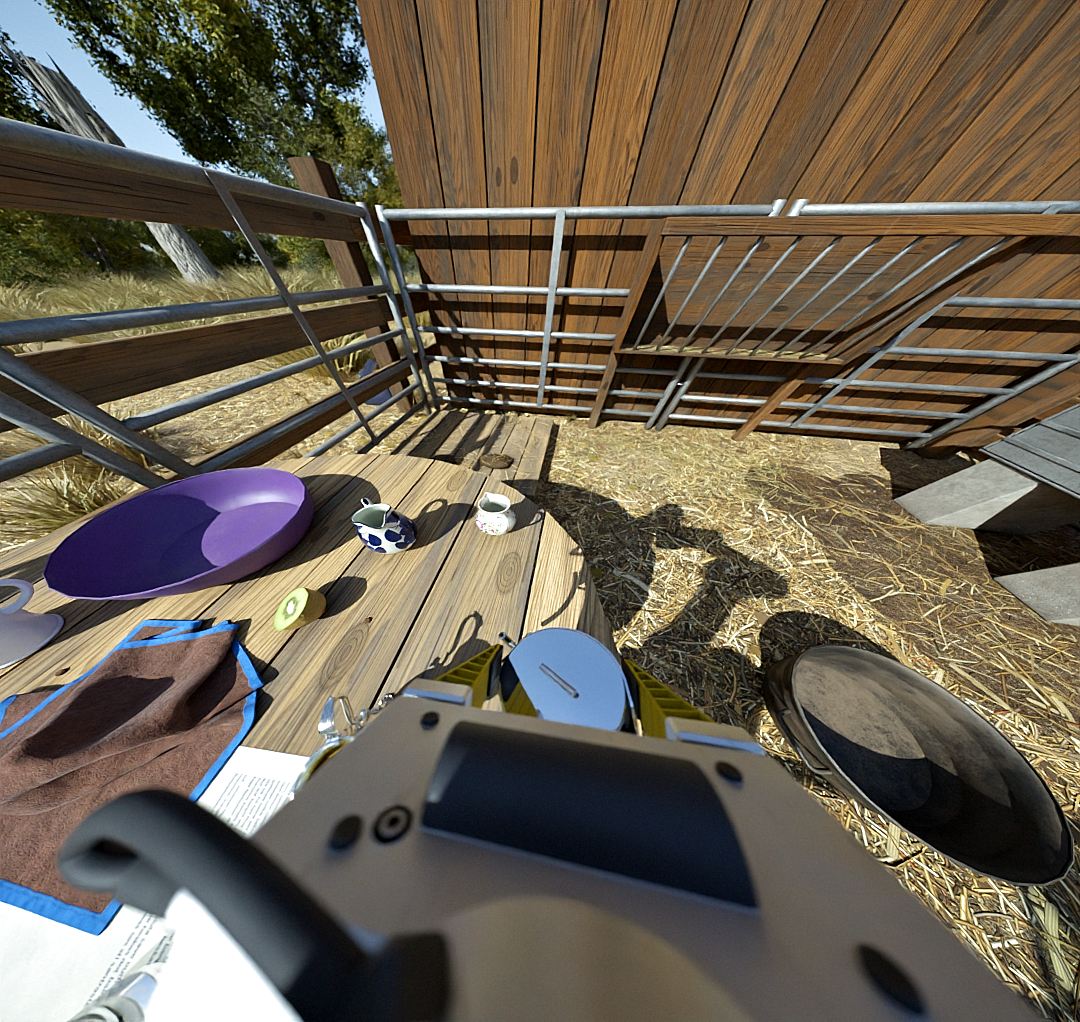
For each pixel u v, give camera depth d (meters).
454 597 0.339
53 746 0.199
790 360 1.189
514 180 1.036
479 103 0.905
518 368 1.692
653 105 0.856
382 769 0.071
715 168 0.937
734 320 1.203
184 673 0.263
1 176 0.474
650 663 0.755
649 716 0.122
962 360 1.282
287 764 0.225
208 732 0.238
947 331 1.202
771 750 0.621
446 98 0.907
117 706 0.236
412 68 0.870
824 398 1.449
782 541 1.095
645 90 0.836
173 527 0.404
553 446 1.645
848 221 0.726
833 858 0.056
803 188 0.942
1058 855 0.436
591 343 1.512
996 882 0.491
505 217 1.067
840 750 0.619
